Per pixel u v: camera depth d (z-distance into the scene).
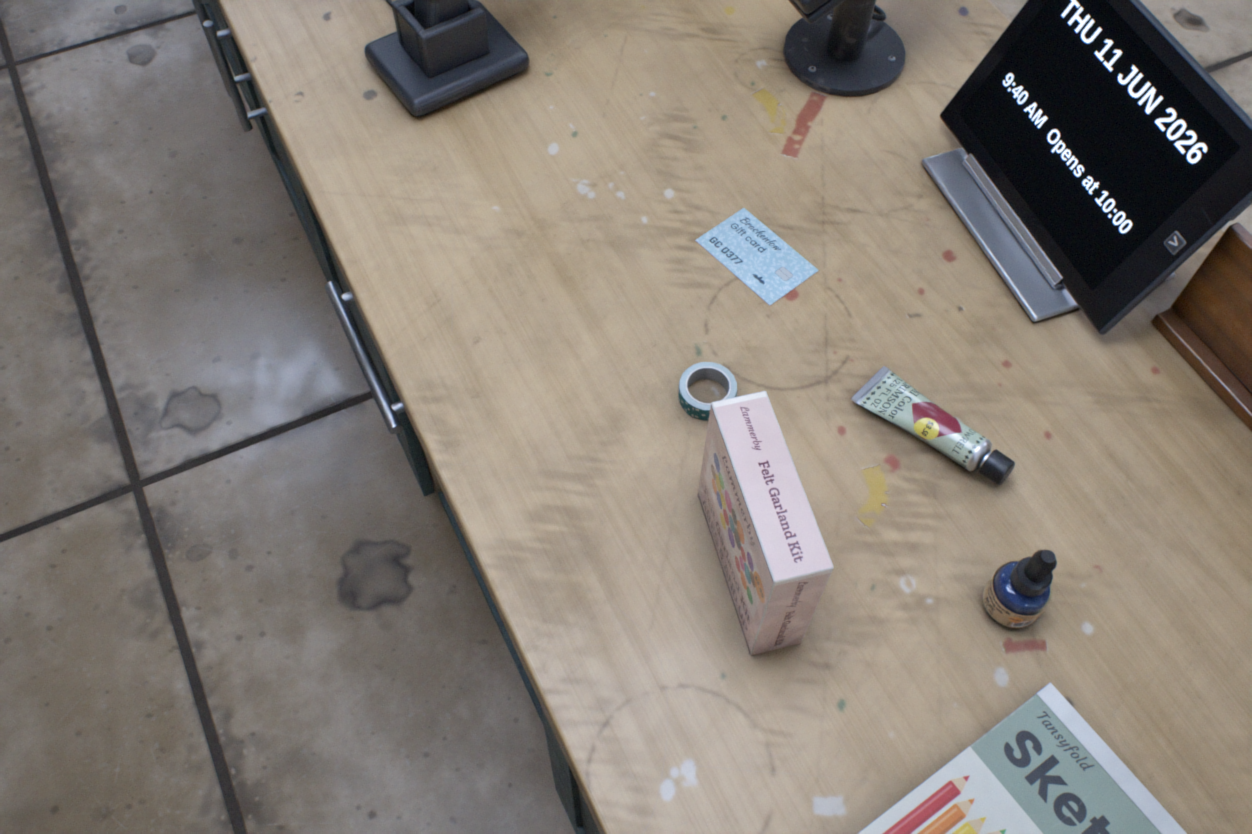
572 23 1.013
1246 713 0.681
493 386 0.801
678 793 0.651
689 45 0.999
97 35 2.356
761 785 0.654
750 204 0.898
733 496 0.648
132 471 1.802
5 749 1.561
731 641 0.701
